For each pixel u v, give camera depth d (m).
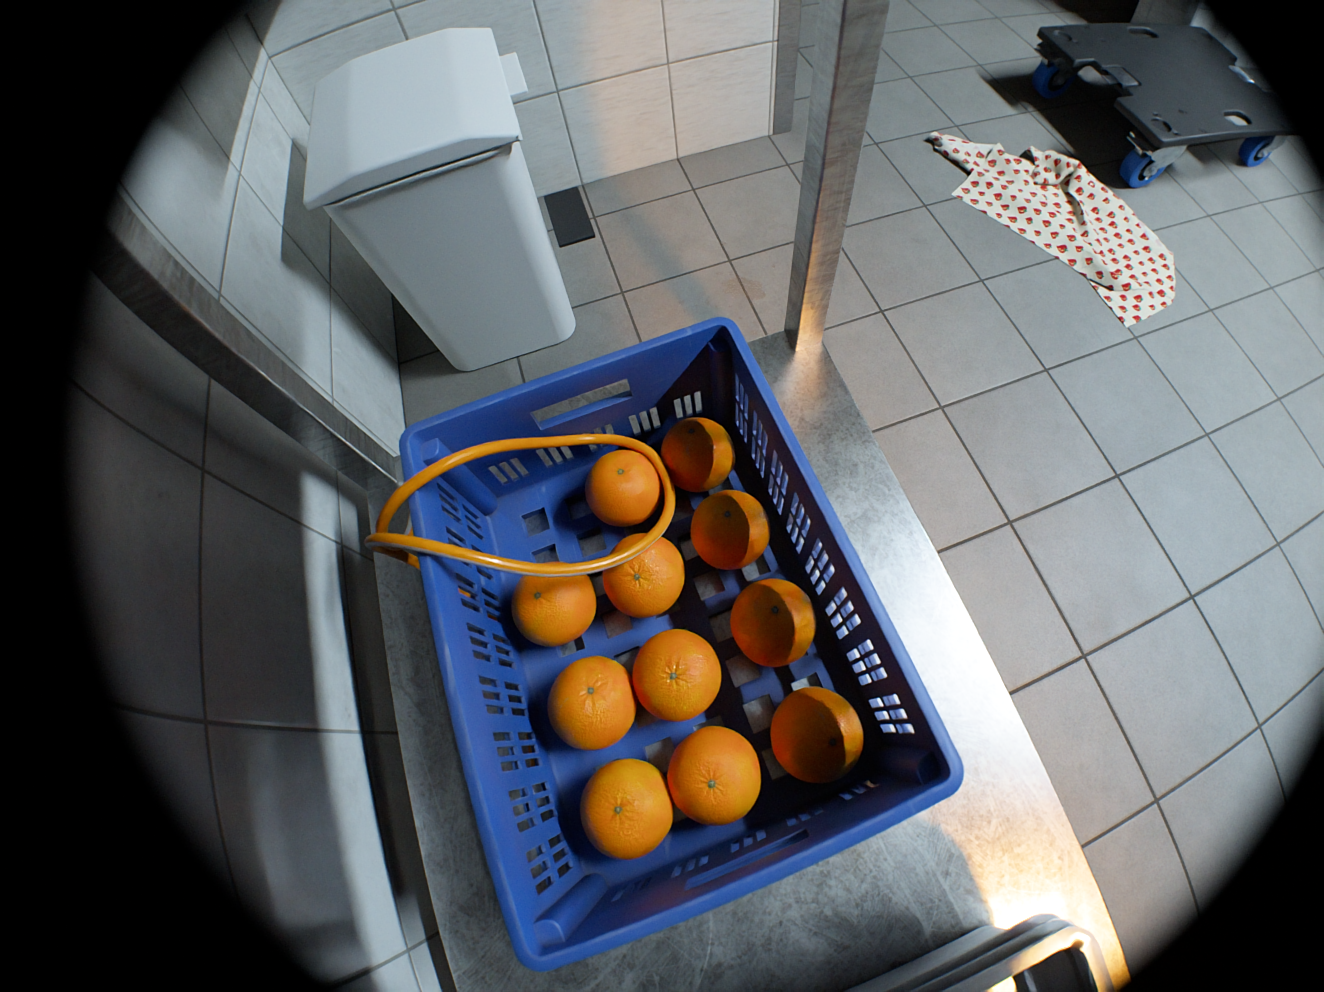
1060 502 0.806
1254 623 0.717
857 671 0.499
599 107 0.986
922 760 0.364
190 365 0.432
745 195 1.087
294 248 0.679
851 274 0.996
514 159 0.644
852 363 0.916
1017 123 1.180
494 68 0.657
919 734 0.382
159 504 0.358
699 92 1.027
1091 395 0.881
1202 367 0.900
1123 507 0.800
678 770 0.435
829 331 0.944
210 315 0.376
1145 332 0.933
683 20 0.900
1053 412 0.869
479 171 0.627
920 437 0.857
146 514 0.342
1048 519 0.796
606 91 0.965
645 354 0.492
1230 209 1.071
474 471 0.542
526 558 0.574
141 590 0.317
